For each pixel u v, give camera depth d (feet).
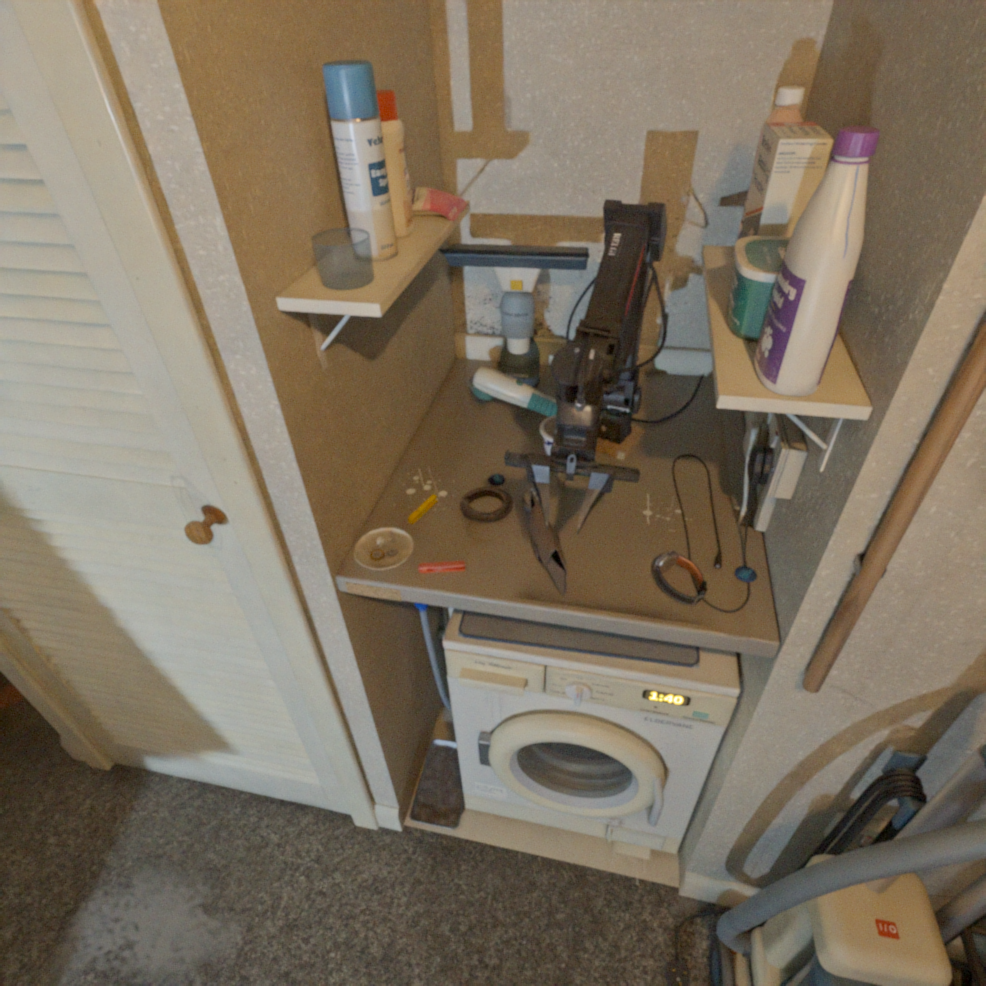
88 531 3.332
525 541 3.301
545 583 3.068
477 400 4.424
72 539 3.428
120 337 2.402
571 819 4.764
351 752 4.221
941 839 2.224
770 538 3.155
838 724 3.002
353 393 3.149
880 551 2.185
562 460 2.550
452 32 3.629
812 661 2.685
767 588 3.000
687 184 3.861
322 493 2.937
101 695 4.662
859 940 2.840
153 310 2.215
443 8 3.567
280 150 2.298
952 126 1.765
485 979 4.244
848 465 2.225
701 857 4.232
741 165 3.737
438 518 3.465
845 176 1.780
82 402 2.694
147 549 3.342
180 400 2.466
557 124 3.806
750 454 2.973
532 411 4.289
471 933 4.447
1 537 3.526
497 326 4.744
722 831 3.935
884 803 2.813
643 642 3.537
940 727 2.854
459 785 5.244
